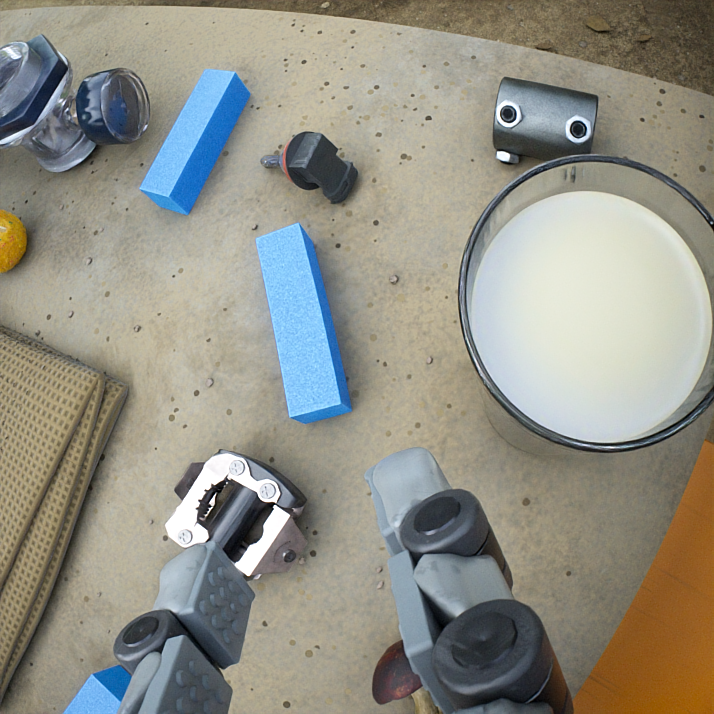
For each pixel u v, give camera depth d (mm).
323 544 229
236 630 90
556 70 243
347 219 286
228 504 242
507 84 221
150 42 436
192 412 294
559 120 203
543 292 124
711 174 177
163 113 394
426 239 257
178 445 291
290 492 228
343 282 275
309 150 274
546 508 181
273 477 234
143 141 394
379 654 193
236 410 281
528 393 118
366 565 215
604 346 110
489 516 194
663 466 157
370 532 220
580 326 115
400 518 73
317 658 207
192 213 345
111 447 312
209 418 287
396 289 258
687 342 96
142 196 373
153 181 338
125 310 345
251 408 277
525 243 131
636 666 202
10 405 337
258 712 208
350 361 258
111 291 357
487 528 63
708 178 178
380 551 214
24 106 347
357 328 262
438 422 223
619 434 99
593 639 147
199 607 86
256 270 306
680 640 193
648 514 154
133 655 78
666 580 214
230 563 103
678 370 95
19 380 343
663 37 830
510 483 194
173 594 91
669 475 155
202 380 298
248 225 320
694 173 183
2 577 290
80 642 271
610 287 113
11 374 350
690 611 196
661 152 195
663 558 221
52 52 356
